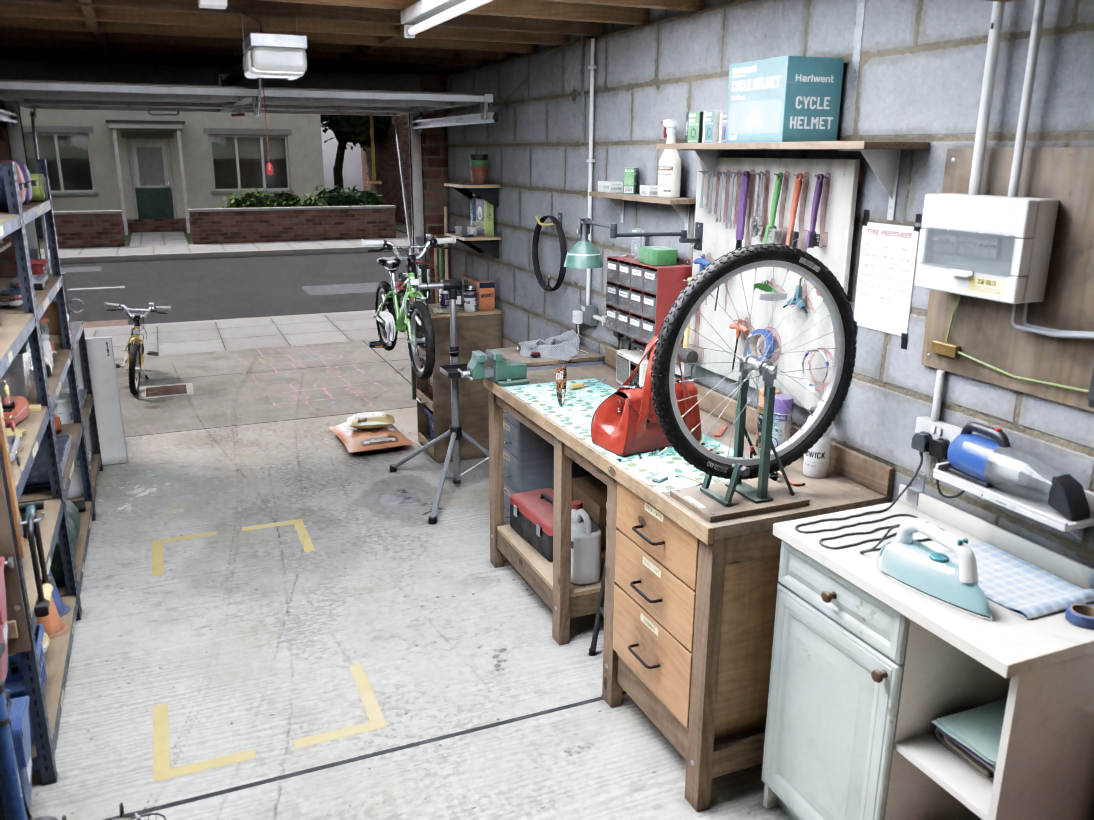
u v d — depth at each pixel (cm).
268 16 344.8
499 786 271.6
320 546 435.7
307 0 309.9
